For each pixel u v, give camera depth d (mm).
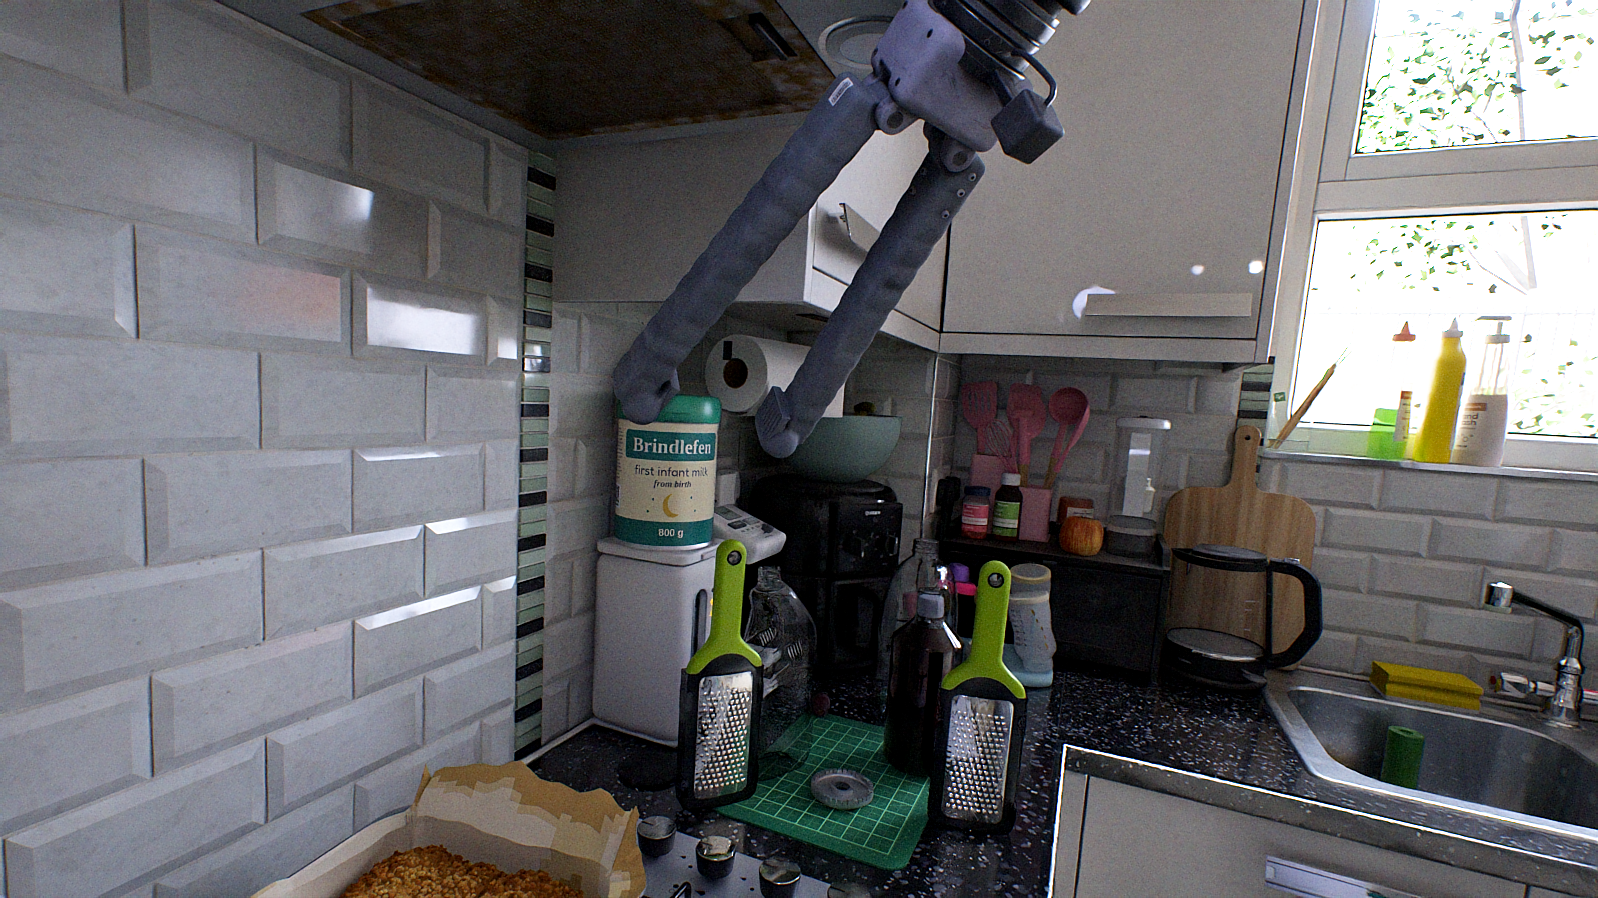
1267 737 1063
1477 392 1282
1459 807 892
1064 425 1478
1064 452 1396
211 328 520
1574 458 1290
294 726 609
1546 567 1231
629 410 539
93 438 466
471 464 752
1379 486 1311
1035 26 373
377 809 688
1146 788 962
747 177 726
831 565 1164
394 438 668
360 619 655
